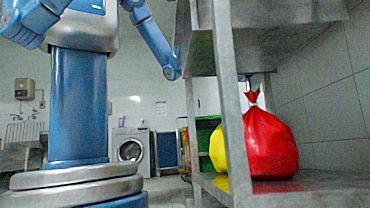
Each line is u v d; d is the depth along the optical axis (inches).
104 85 59.77
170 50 62.89
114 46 60.35
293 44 37.21
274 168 27.12
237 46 35.94
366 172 34.18
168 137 176.46
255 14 30.65
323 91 40.79
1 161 162.06
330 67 39.01
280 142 28.37
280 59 42.71
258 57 40.85
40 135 170.12
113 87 199.13
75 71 57.15
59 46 56.24
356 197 20.26
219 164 41.26
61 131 53.65
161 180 143.88
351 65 35.22
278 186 23.27
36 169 182.72
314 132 43.72
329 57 39.14
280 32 33.06
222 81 21.24
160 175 170.99
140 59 205.82
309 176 30.67
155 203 70.43
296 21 30.90
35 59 198.37
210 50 36.44
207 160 73.37
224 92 21.05
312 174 32.92
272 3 31.13
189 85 52.91
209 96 133.65
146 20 60.59
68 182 41.37
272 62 43.77
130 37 207.70
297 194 19.90
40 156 177.56
